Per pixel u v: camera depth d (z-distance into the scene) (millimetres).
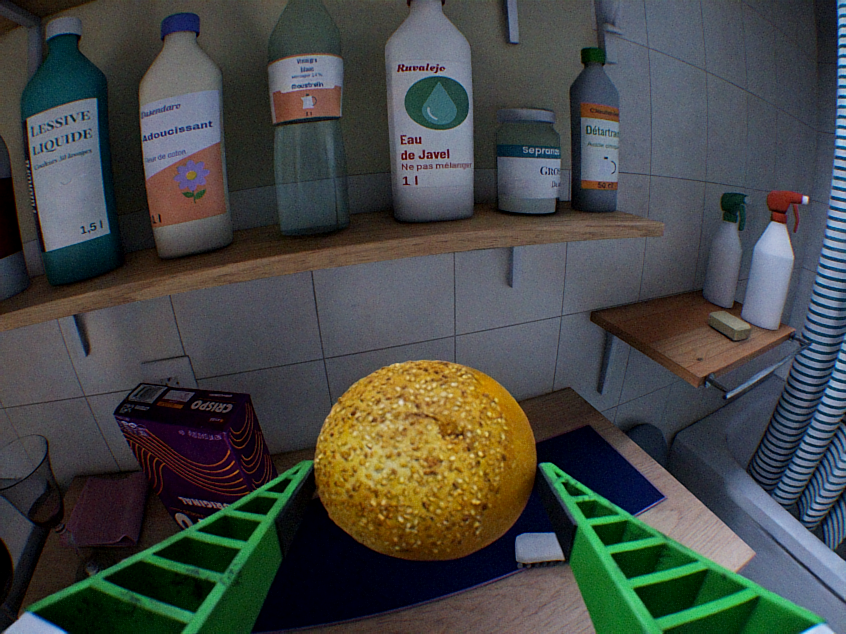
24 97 224
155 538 420
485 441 118
